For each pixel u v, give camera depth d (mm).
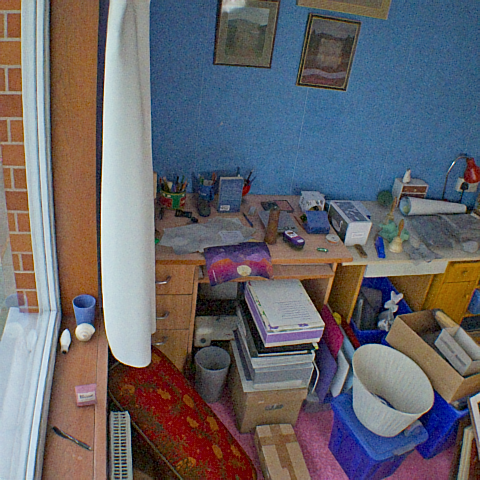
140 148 1187
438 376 1823
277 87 2381
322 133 2532
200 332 2331
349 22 2256
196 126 2400
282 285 2120
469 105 2608
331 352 2122
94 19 1237
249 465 1817
